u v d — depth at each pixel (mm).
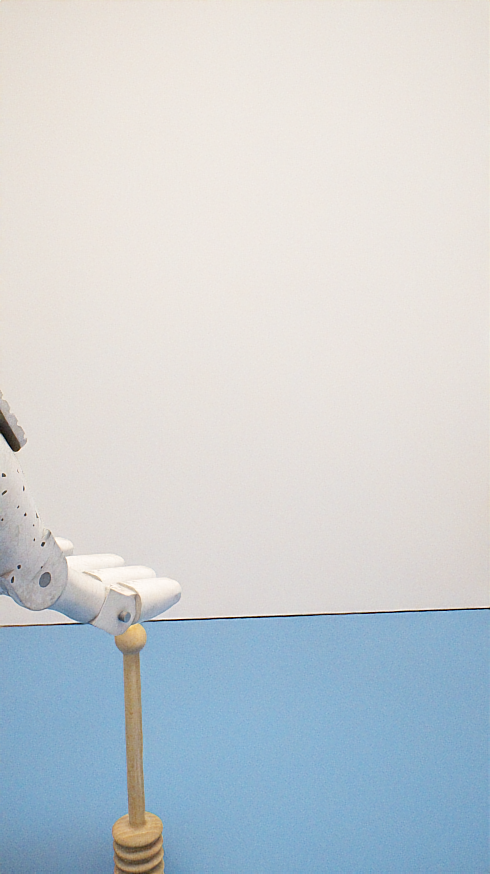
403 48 551
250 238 567
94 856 349
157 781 403
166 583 257
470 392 590
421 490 600
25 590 199
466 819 368
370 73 553
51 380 577
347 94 554
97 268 566
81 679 515
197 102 551
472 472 599
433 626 585
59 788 399
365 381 585
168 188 559
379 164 562
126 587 245
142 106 550
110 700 487
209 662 535
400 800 383
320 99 554
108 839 360
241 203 563
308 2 544
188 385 581
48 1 538
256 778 404
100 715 470
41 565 201
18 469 192
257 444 590
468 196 568
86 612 223
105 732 451
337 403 587
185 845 355
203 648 557
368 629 582
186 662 536
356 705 474
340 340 580
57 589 208
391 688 494
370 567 608
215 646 560
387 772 406
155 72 547
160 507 594
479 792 388
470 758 417
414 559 608
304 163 560
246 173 560
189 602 606
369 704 475
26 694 497
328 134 558
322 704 476
